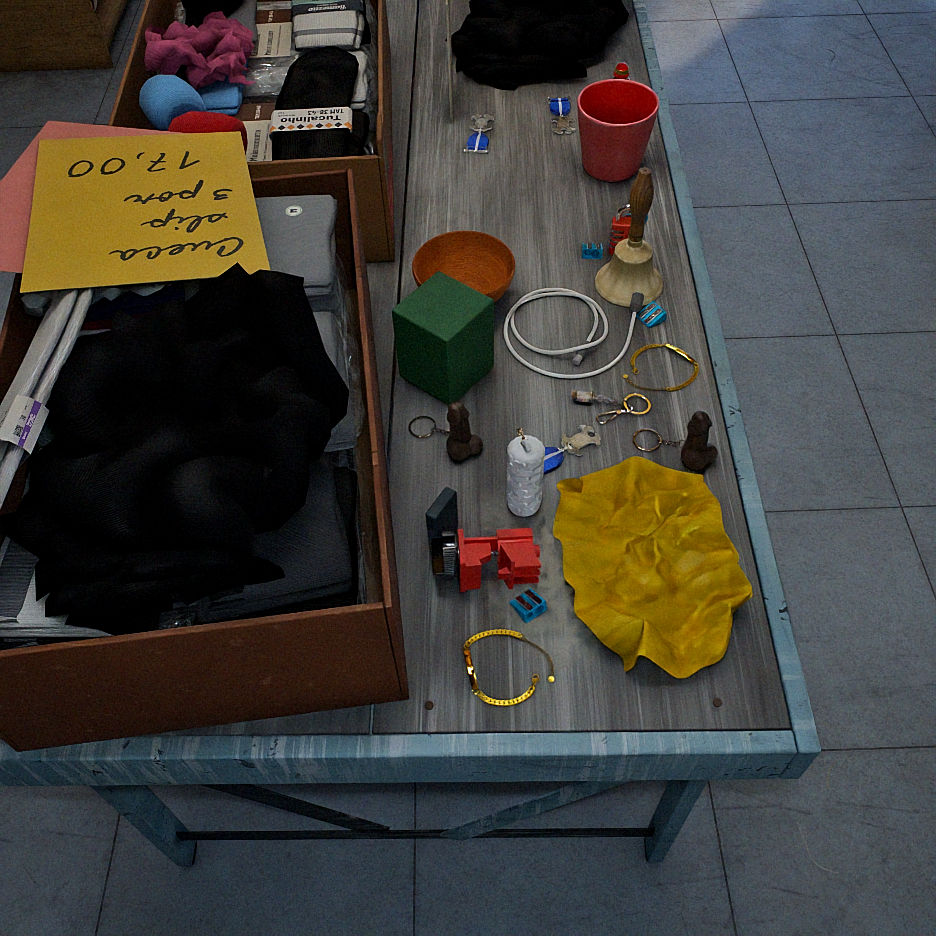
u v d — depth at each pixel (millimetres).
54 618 686
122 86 1125
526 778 814
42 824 1385
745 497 919
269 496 687
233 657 692
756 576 866
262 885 1326
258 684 734
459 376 978
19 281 884
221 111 1154
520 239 1168
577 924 1287
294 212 940
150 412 729
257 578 681
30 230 852
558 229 1178
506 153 1280
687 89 2554
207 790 1410
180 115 1059
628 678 807
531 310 1089
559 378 1023
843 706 1470
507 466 868
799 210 2225
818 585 1603
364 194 1065
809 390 1876
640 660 817
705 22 2772
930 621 1557
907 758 1418
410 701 798
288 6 1341
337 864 1342
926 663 1511
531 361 1039
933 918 1282
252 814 1387
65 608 669
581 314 1084
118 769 792
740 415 984
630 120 1241
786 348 1948
